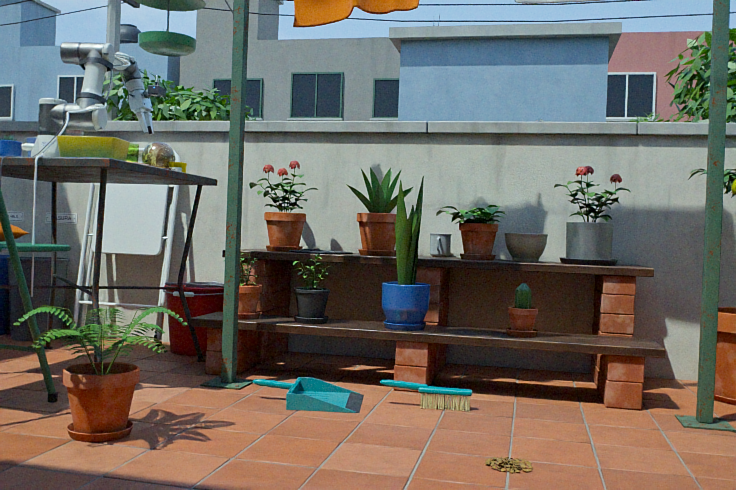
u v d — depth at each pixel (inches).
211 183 109.67
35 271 122.72
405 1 89.80
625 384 89.23
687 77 182.42
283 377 101.42
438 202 118.14
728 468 66.71
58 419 75.00
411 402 89.17
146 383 94.08
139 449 66.25
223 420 77.29
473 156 116.88
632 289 98.73
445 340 93.53
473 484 60.32
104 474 59.35
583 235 102.67
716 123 82.03
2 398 82.86
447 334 94.00
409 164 119.13
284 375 103.26
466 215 104.89
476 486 59.63
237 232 94.86
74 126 95.18
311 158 122.74
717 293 82.09
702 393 82.48
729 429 80.06
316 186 122.57
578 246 103.12
